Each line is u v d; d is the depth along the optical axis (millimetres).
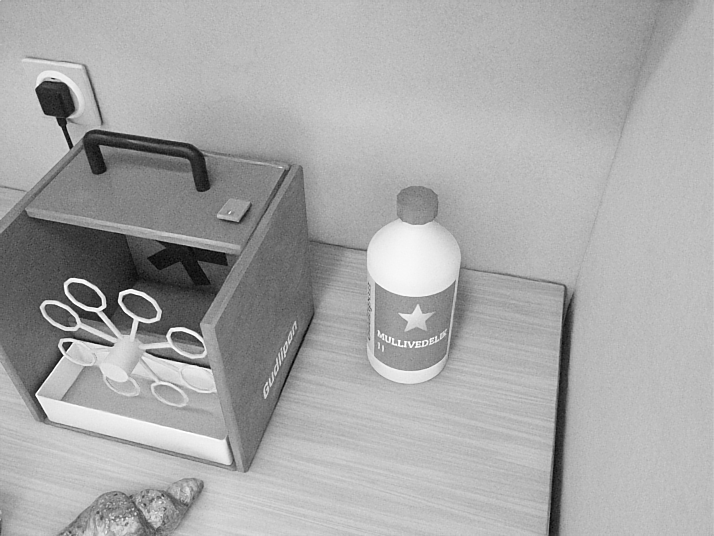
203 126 840
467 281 860
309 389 744
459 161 776
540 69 677
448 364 766
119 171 664
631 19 623
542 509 642
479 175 782
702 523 281
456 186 801
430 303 657
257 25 727
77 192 641
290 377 756
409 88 730
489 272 879
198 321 800
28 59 829
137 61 800
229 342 559
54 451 692
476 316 818
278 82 768
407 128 764
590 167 737
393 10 676
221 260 707
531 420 712
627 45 639
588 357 647
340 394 738
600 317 620
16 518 641
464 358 772
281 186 644
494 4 646
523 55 672
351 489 659
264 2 707
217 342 534
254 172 661
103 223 611
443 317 684
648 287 453
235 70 772
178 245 704
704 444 295
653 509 352
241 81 780
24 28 810
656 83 554
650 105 563
